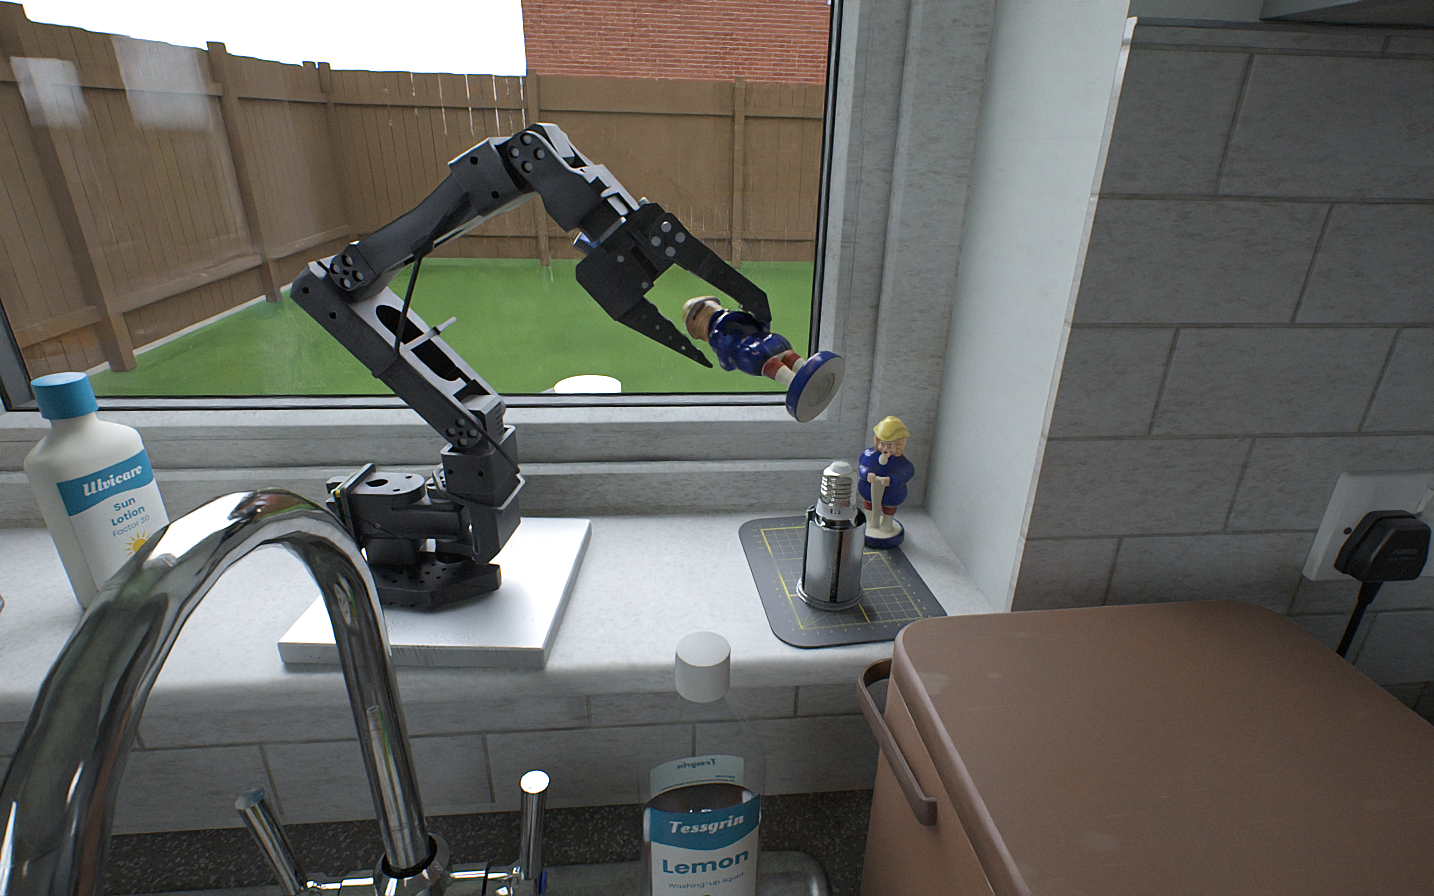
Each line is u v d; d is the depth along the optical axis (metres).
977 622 0.429
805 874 0.505
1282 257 0.435
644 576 0.578
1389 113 0.408
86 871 0.176
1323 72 0.396
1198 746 0.345
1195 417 0.474
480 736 0.523
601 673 0.480
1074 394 0.459
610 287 0.429
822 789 0.572
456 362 0.498
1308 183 0.419
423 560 0.534
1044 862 0.288
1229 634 0.424
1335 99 0.402
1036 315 0.481
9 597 0.532
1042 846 0.294
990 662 0.397
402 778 0.391
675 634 0.513
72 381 0.480
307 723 0.505
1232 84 0.394
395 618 0.495
